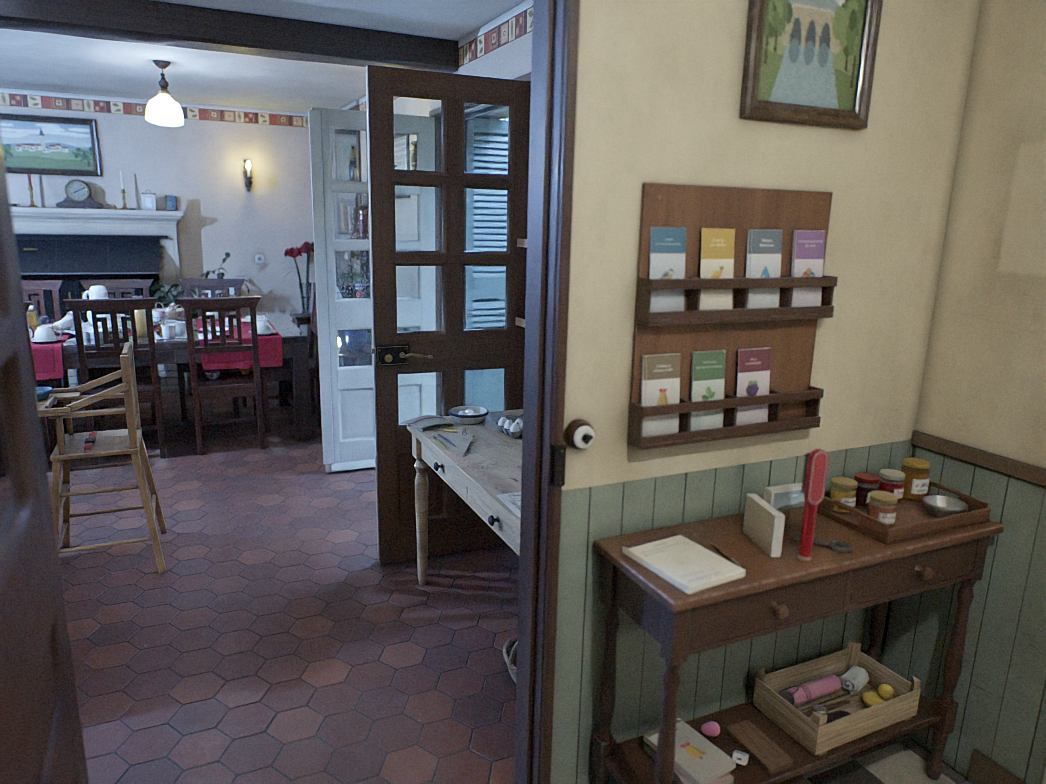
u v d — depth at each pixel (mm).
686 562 1687
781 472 2067
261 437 5052
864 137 1920
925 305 2164
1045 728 1980
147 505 3258
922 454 2251
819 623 2285
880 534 1857
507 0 3221
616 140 1621
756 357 1901
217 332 5136
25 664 1001
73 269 6105
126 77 5354
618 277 1701
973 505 2037
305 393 5228
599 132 1599
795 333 1956
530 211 1716
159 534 3707
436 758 2224
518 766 2060
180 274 6834
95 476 4484
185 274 6852
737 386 1889
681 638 1599
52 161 6228
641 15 1579
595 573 1868
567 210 1592
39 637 1106
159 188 6608
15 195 6177
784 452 2054
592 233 1647
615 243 1678
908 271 2101
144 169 6526
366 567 3416
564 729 1941
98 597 3094
